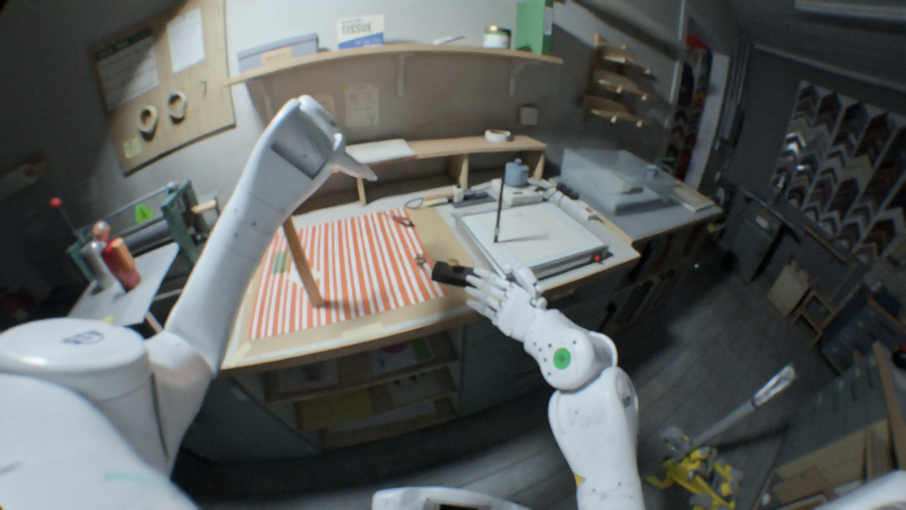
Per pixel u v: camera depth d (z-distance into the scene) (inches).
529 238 30.75
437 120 42.32
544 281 27.81
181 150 25.92
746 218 73.70
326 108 34.26
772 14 25.52
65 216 9.34
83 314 9.65
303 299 24.48
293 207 11.64
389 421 41.88
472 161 49.39
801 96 40.42
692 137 108.64
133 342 3.11
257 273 26.97
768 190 73.64
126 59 11.79
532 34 32.22
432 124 42.45
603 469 8.70
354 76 33.04
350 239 32.43
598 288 34.10
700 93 92.78
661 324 66.30
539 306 16.39
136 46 11.82
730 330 61.49
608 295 36.93
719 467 27.64
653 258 47.63
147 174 23.84
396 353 33.22
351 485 35.99
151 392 3.16
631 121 49.38
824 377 34.88
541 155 45.19
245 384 22.36
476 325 27.85
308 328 21.94
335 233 33.40
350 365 31.30
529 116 46.18
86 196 16.69
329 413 33.96
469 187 44.60
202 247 23.21
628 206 41.46
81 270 11.49
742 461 29.33
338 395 36.50
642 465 37.19
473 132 45.91
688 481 28.07
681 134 115.06
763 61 50.65
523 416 49.00
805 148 47.26
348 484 36.03
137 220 18.54
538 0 27.76
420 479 38.60
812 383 35.68
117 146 17.46
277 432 28.17
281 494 31.12
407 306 24.73
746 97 68.56
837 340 33.86
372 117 38.04
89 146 13.89
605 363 12.48
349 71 32.26
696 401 45.88
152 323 13.44
